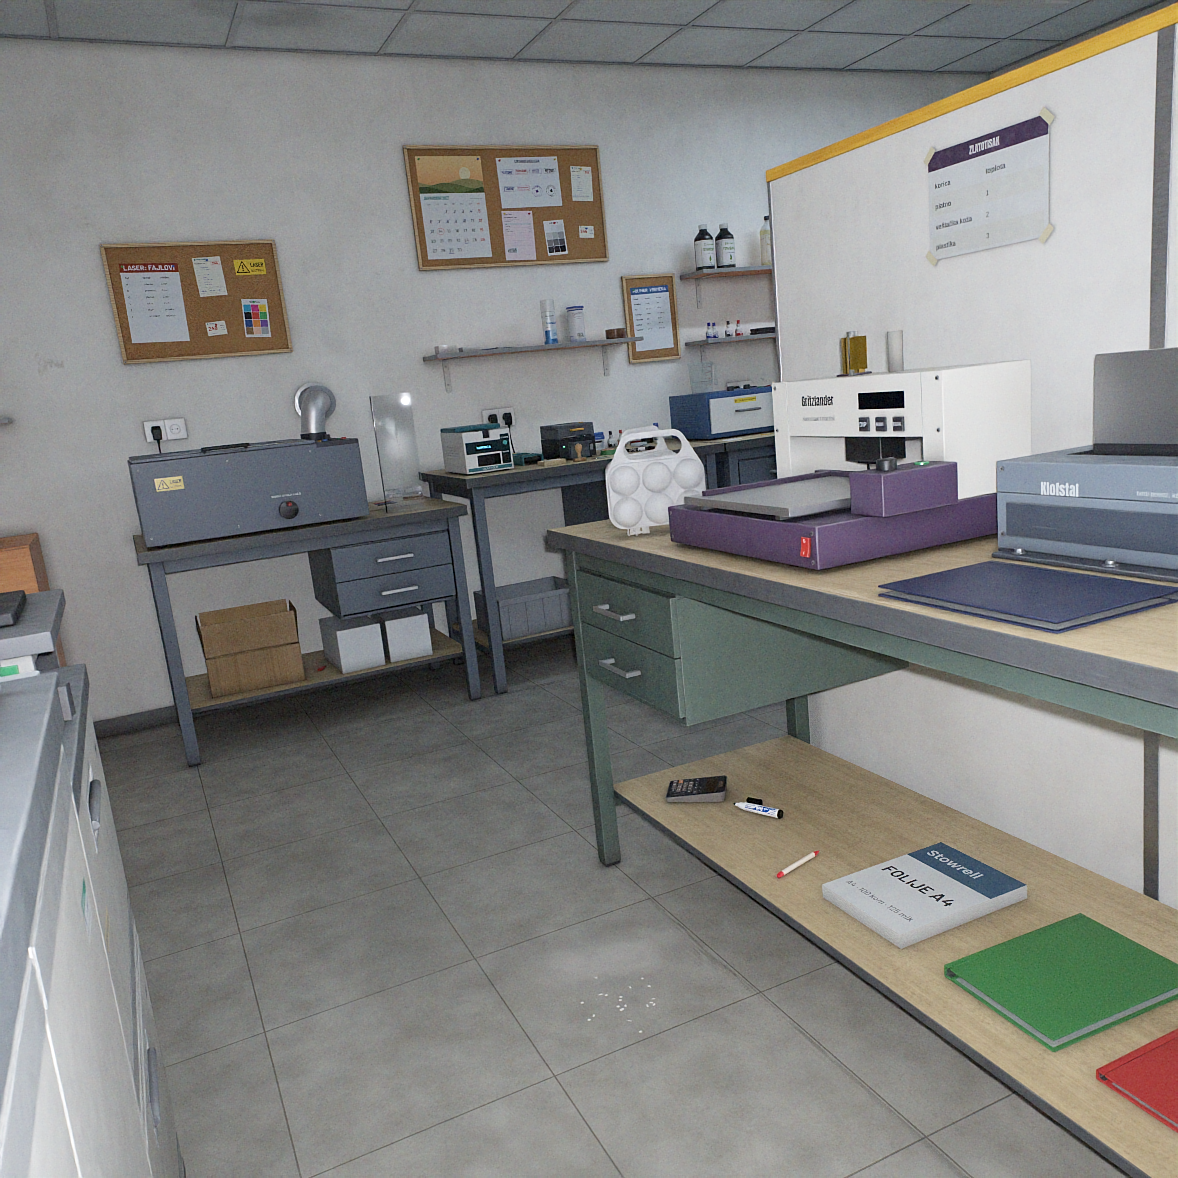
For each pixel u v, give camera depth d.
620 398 4.915
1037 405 1.971
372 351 4.379
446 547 3.959
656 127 4.791
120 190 3.895
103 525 4.034
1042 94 1.848
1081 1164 1.533
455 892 2.541
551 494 4.833
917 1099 1.691
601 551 2.192
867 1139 1.617
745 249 5.090
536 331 4.683
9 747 0.688
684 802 2.448
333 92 4.166
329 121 4.175
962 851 2.080
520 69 4.479
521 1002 2.061
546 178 4.587
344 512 3.783
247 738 3.929
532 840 2.785
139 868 2.879
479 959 2.232
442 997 2.107
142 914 2.607
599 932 2.289
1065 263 1.863
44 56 3.737
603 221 4.729
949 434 1.693
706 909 2.338
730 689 2.103
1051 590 1.315
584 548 2.272
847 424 1.902
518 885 2.542
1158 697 1.033
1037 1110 1.644
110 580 4.073
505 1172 1.626
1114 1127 1.336
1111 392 1.590
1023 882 1.941
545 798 3.058
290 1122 1.792
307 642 4.441
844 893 1.912
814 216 2.459
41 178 3.784
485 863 2.679
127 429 4.021
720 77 4.895
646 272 4.877
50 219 3.814
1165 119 1.655
